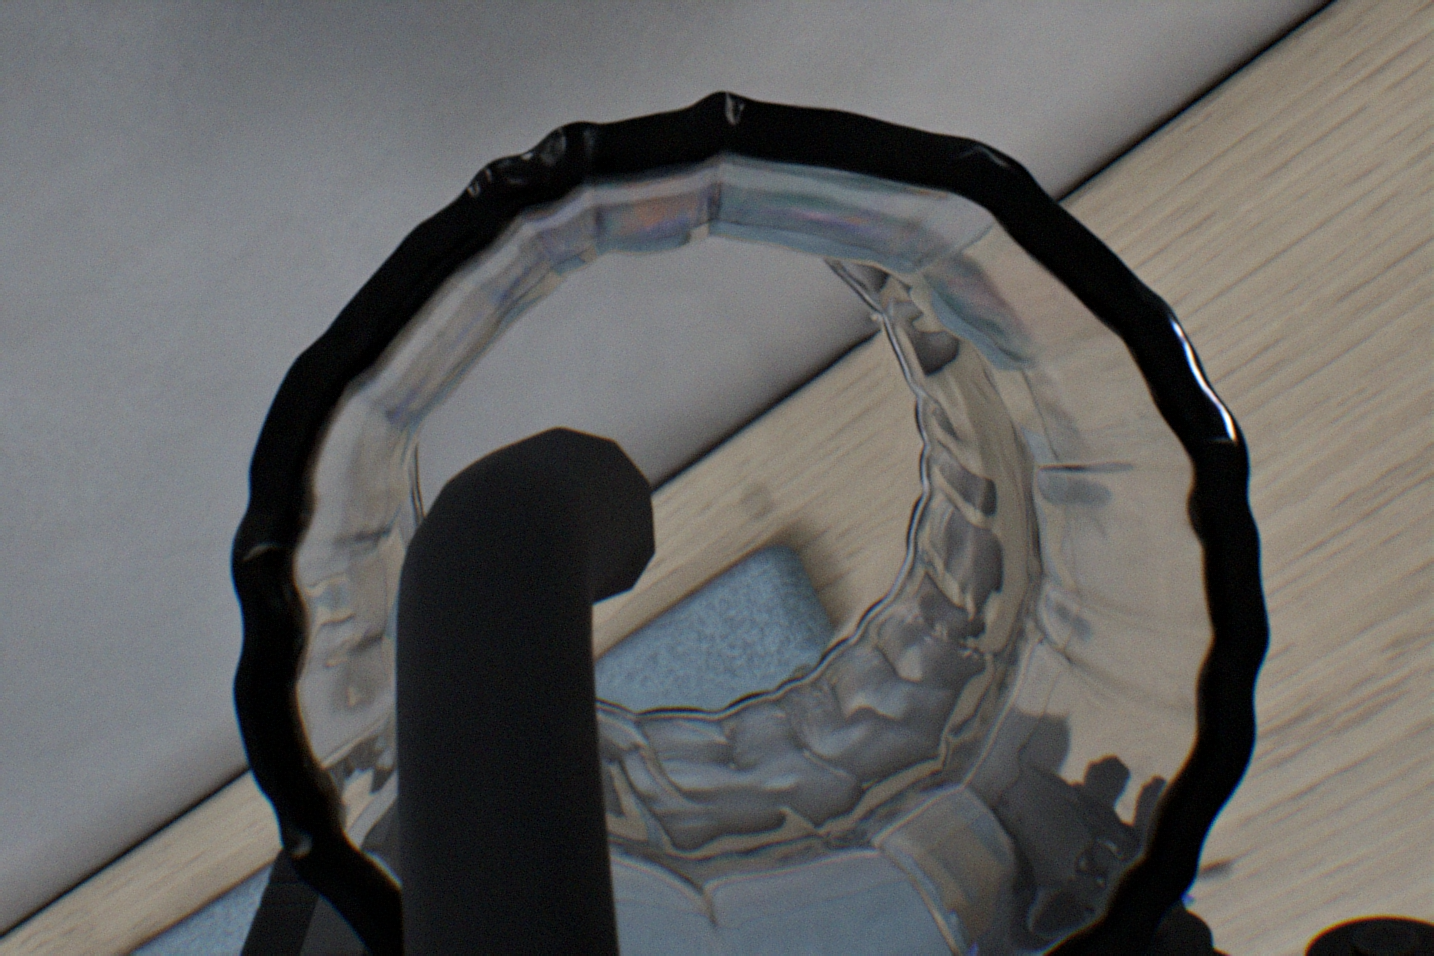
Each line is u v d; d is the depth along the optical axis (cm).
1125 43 49.9
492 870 5.0
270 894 21.4
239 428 47.3
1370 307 51.5
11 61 32.0
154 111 34.9
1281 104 53.1
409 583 5.8
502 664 5.4
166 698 62.2
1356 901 50.6
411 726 5.4
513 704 5.3
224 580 55.4
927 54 45.7
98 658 56.7
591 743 5.4
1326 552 51.7
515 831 5.1
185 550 52.4
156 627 56.4
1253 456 53.0
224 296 41.5
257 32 34.2
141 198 37.0
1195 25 50.8
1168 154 54.7
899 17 43.6
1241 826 52.5
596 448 6.7
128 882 75.2
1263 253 53.1
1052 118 52.0
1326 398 52.0
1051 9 46.5
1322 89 52.5
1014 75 48.7
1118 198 55.4
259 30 34.2
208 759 69.9
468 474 6.1
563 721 5.4
